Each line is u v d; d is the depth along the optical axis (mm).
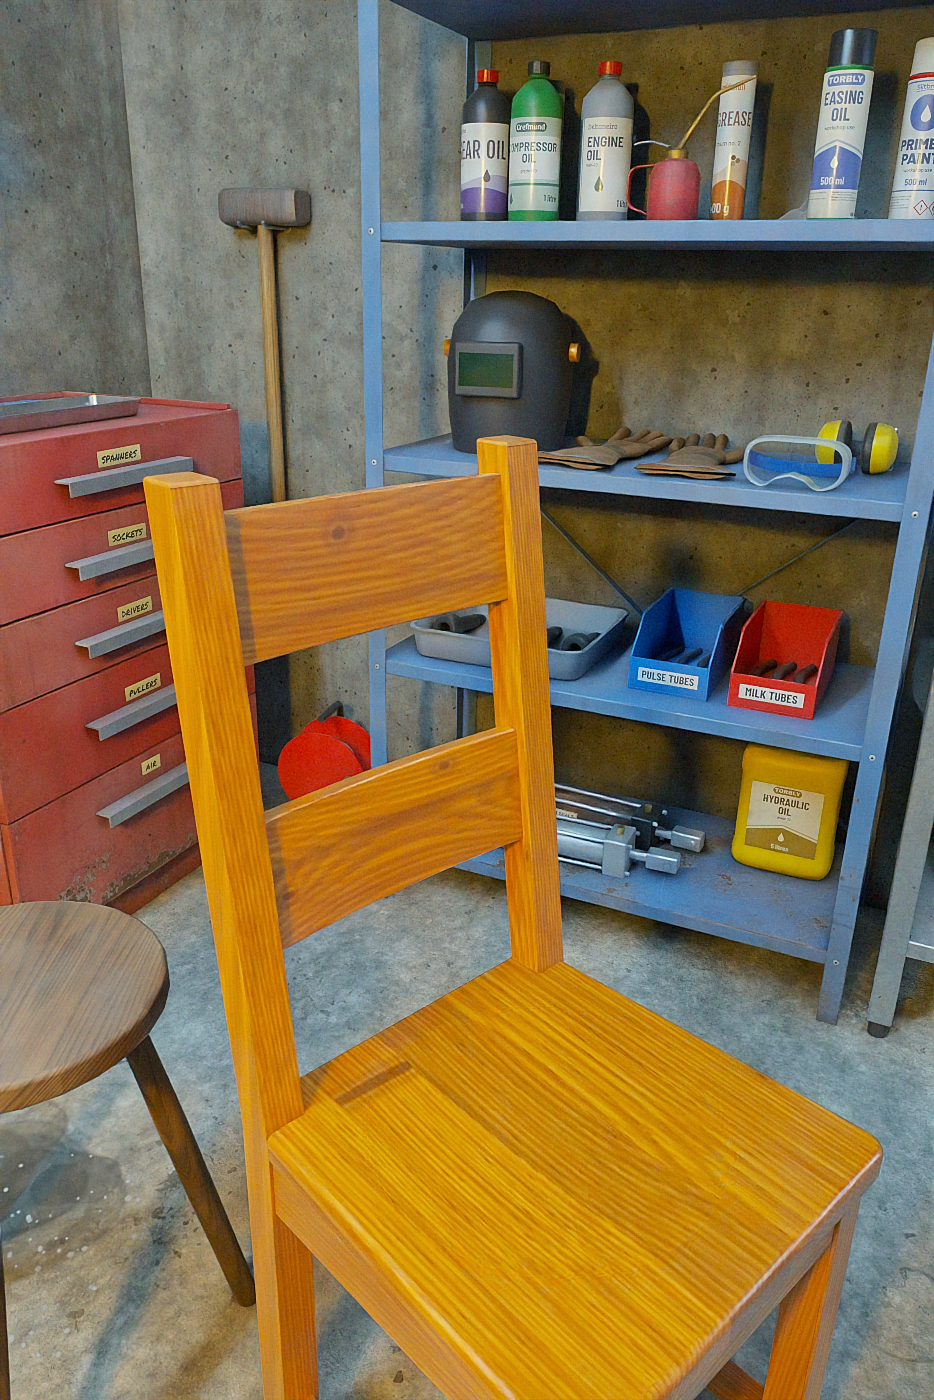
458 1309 790
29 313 2168
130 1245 1384
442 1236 851
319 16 2054
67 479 1689
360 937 2039
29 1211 1430
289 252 2248
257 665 2661
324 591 921
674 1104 996
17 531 1628
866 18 1680
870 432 1682
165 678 2005
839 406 1883
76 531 1737
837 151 1492
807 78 1741
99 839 1918
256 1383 1214
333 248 2201
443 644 1965
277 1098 949
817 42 1718
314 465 2395
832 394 1882
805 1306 1004
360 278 2197
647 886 1966
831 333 1850
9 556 1623
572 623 2156
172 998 1858
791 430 1931
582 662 1883
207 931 2049
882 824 2100
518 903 1172
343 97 2087
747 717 1746
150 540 1889
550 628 2060
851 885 1723
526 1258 834
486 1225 865
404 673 1970
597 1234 858
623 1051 1063
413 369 2213
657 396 2015
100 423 1851
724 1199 889
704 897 1934
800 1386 1034
